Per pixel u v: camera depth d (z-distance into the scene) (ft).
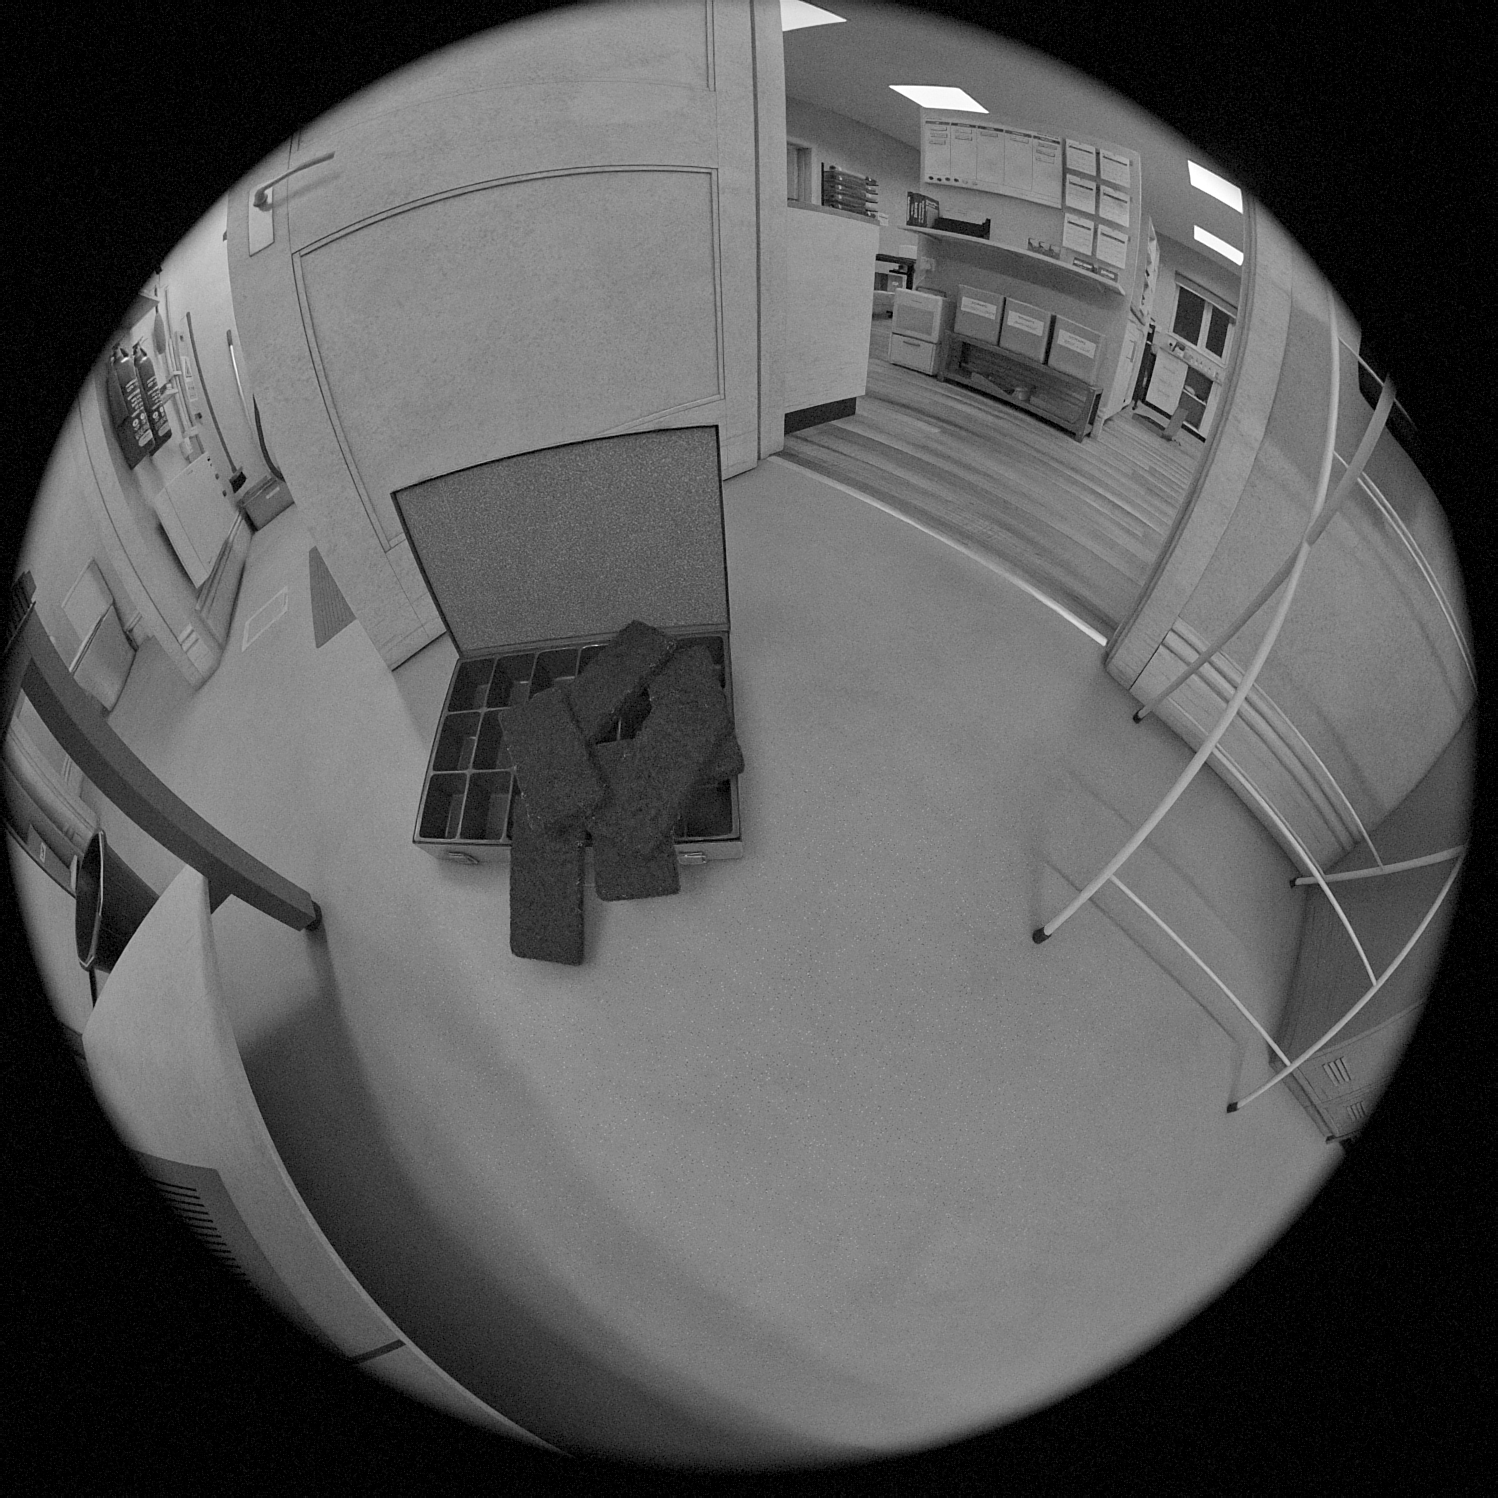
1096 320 4.180
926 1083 1.412
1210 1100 0.981
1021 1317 0.539
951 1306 0.711
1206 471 1.356
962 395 6.093
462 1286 0.716
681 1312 0.811
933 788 2.149
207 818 1.972
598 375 2.456
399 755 2.296
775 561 3.122
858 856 1.978
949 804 2.099
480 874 1.930
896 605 2.868
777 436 4.069
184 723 2.526
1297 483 0.870
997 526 3.509
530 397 2.260
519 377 2.117
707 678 2.091
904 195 9.214
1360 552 0.634
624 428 2.854
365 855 1.946
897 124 5.269
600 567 2.054
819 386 4.281
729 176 1.684
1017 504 3.795
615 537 1.948
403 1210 0.920
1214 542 1.510
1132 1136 1.043
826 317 3.639
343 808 2.094
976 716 2.379
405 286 1.230
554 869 1.705
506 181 1.045
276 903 1.417
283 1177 0.447
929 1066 1.452
